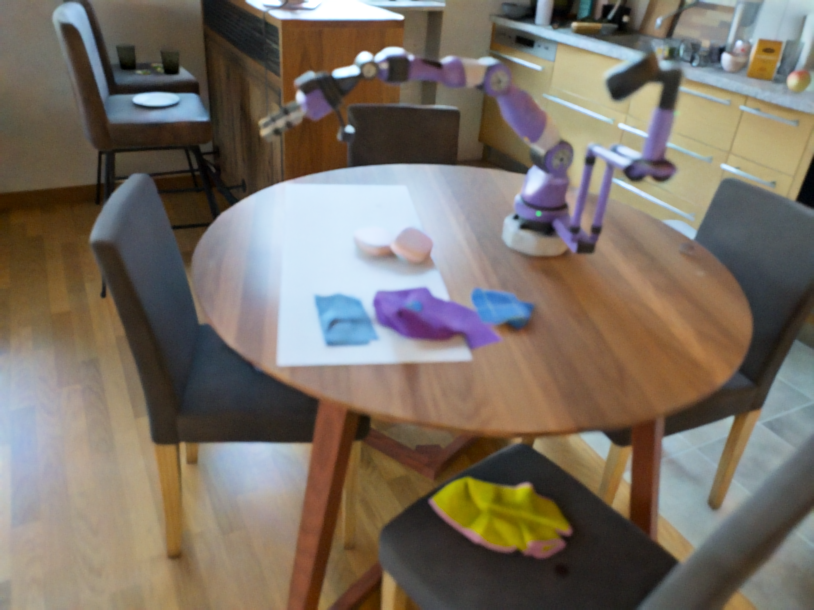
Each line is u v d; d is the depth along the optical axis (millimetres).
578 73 3427
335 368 1052
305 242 1435
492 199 1732
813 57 2796
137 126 2351
